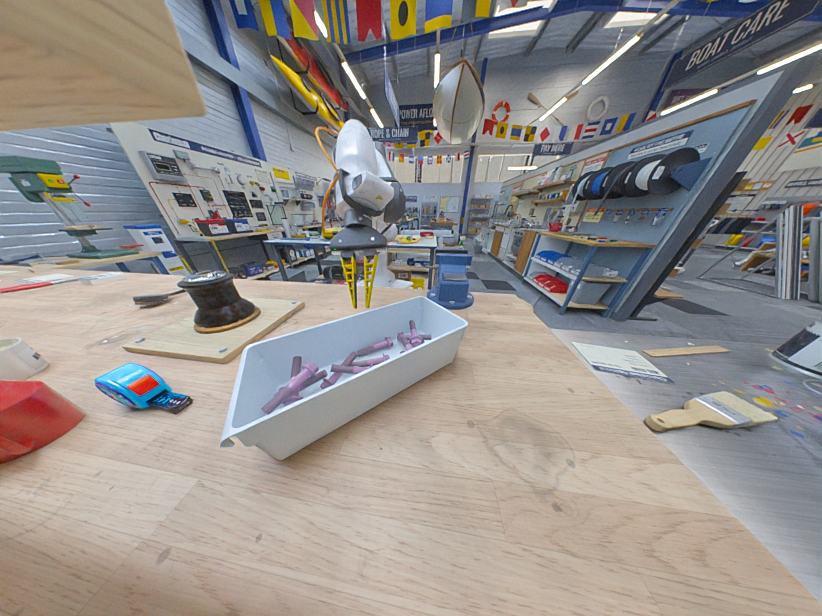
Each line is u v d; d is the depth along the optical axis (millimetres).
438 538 168
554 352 395
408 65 6799
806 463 258
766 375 401
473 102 3828
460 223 9587
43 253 1603
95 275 766
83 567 151
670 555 160
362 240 343
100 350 388
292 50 3538
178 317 511
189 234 2369
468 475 209
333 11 2495
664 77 6507
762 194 6074
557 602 140
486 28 5319
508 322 501
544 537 169
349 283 353
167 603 138
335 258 4906
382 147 657
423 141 6758
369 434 247
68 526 171
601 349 473
